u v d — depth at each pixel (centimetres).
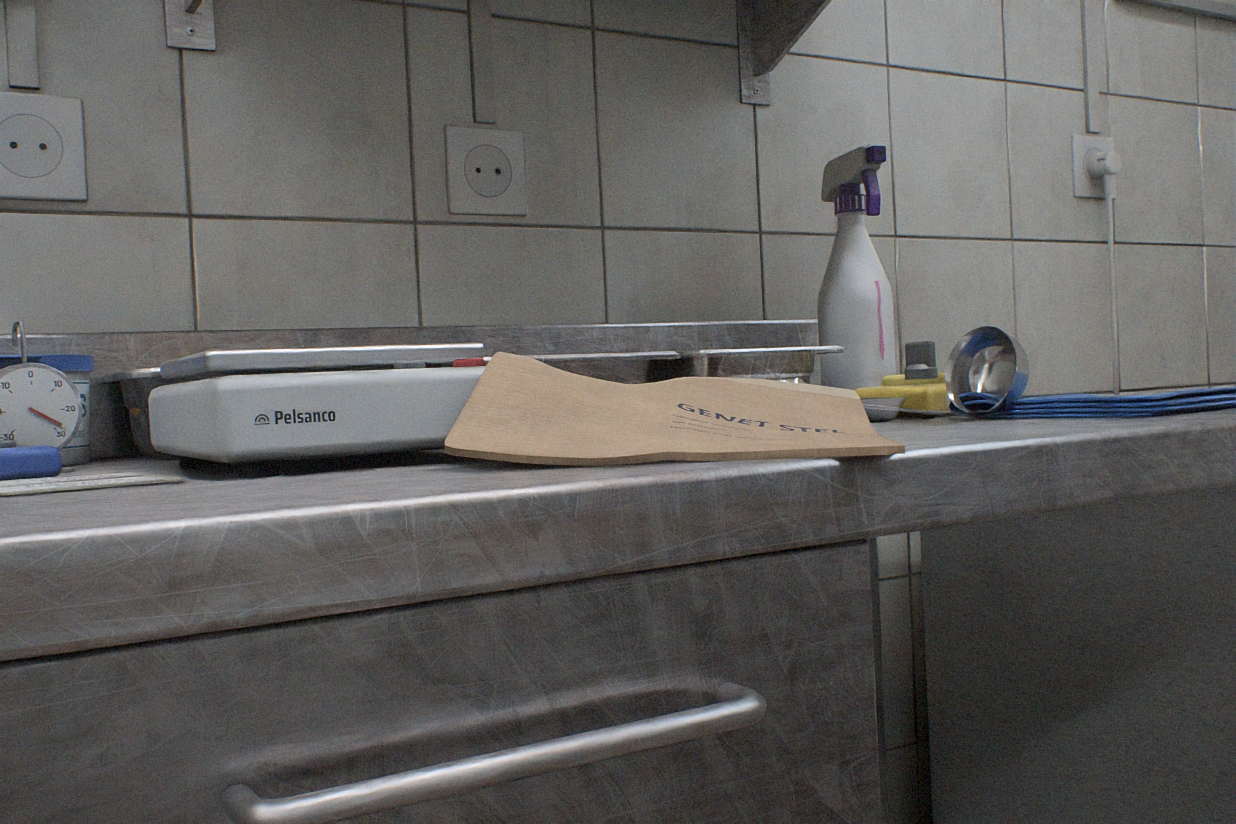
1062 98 159.7
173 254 101.7
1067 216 160.1
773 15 129.0
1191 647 106.9
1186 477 68.7
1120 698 113.4
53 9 97.0
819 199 138.1
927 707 146.4
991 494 60.5
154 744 42.4
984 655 127.4
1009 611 124.2
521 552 47.0
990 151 152.6
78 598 38.8
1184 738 107.9
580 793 51.2
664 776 53.3
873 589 131.3
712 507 51.7
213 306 103.3
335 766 45.7
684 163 128.5
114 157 99.3
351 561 43.5
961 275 149.8
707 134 130.0
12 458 68.4
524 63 118.7
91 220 98.4
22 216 95.8
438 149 114.0
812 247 137.5
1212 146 176.6
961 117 149.9
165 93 101.4
